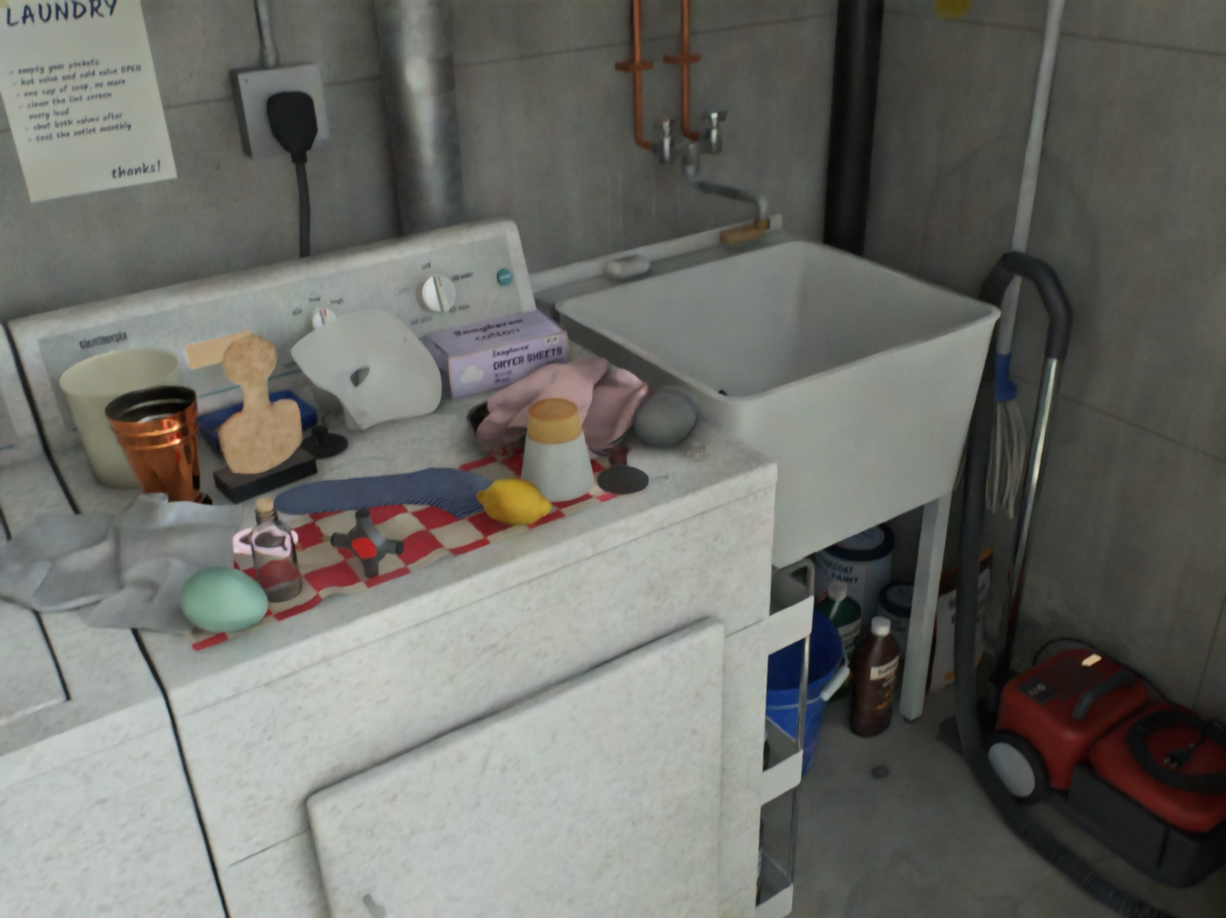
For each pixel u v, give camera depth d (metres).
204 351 1.431
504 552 1.131
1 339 1.317
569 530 1.164
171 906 1.046
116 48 1.476
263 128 1.577
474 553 1.132
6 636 1.033
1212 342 1.783
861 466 1.772
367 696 1.084
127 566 1.118
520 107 1.834
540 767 1.215
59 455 1.344
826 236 2.288
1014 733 1.992
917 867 1.913
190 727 0.987
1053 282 1.800
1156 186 1.786
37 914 0.970
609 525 1.171
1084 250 1.928
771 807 2.041
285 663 1.012
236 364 1.172
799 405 1.620
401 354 1.409
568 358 1.497
